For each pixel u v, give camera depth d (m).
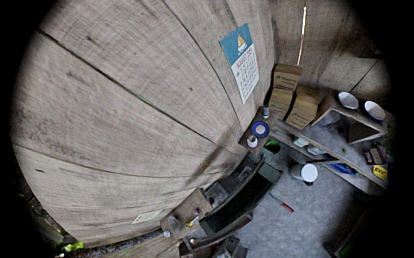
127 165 0.172
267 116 0.566
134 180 0.204
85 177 0.081
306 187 0.564
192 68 0.178
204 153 0.400
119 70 0.087
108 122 0.109
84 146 0.078
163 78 0.151
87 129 0.078
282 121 0.676
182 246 0.569
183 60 0.154
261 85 0.505
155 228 0.675
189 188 0.525
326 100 0.248
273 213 0.693
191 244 0.535
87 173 0.086
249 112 0.548
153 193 0.299
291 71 0.393
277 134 1.120
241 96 0.370
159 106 0.176
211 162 0.513
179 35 0.114
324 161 0.371
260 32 0.234
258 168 0.227
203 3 0.080
